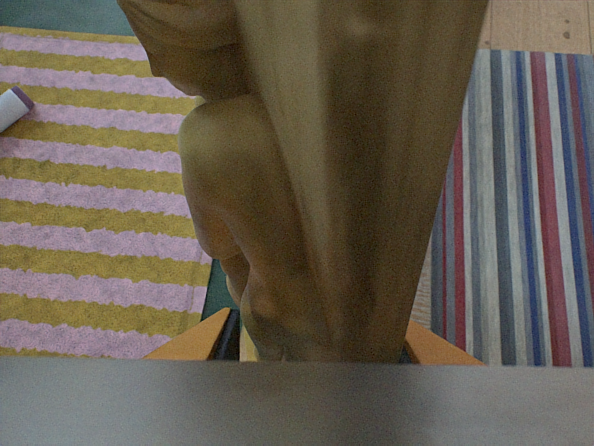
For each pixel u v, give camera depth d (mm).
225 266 121
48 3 378
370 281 70
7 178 316
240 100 79
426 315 1013
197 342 101
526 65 1248
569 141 1158
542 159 1142
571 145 1153
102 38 359
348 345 90
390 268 69
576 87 1216
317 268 81
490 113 1197
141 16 73
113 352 271
